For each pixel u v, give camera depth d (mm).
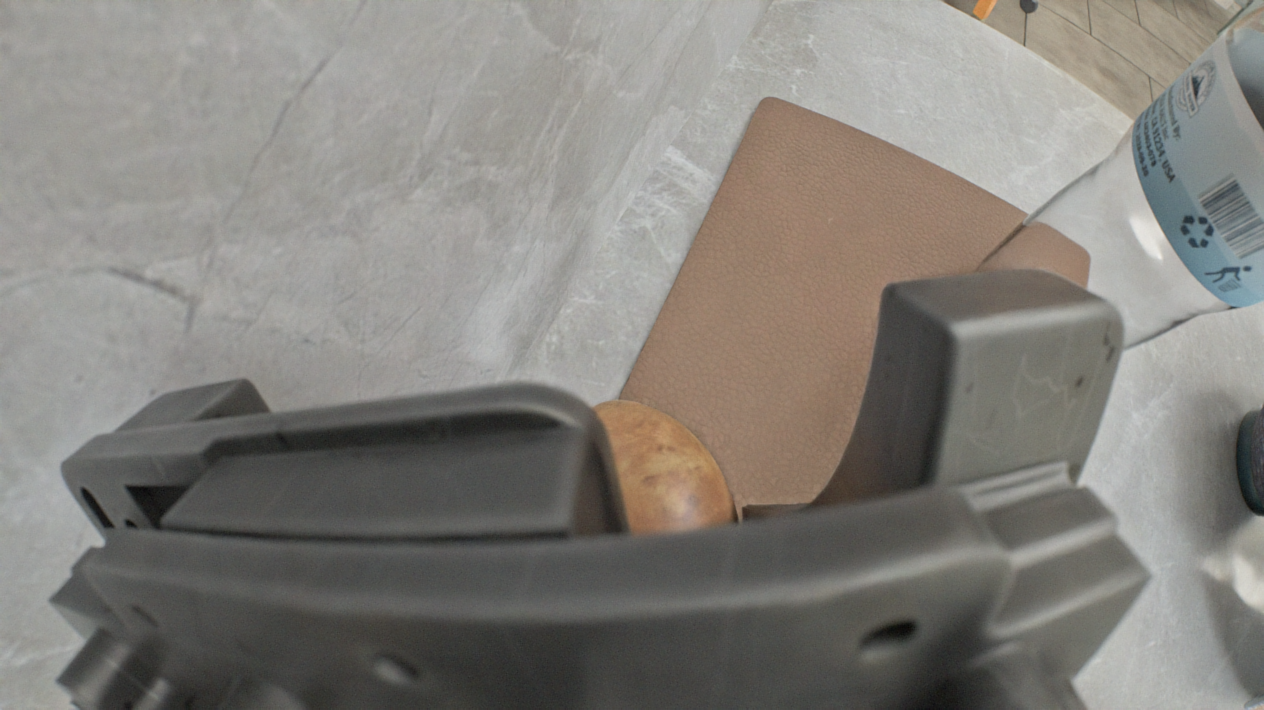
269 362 78
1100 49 1149
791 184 203
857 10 234
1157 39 1159
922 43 226
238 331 68
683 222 207
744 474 177
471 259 126
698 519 123
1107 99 1092
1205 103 54
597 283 204
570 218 167
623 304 201
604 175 173
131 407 53
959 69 220
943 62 221
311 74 58
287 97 56
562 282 190
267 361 78
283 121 58
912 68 221
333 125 67
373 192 83
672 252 204
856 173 203
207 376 65
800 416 180
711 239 200
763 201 202
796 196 202
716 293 194
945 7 233
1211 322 171
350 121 70
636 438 136
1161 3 1219
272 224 66
